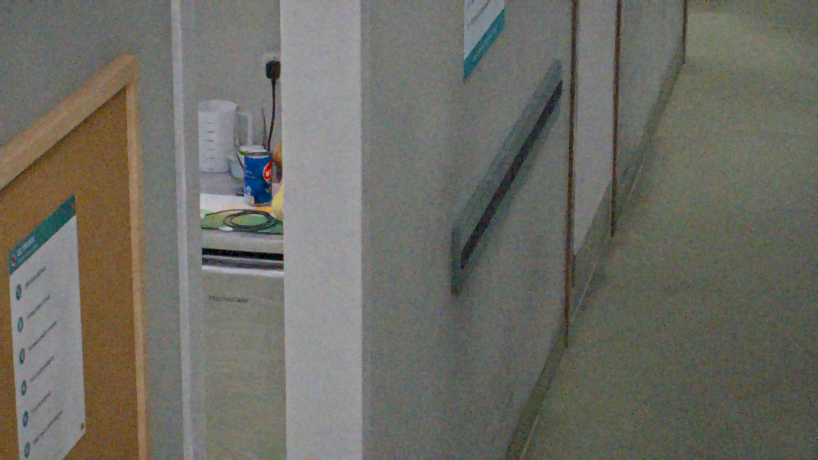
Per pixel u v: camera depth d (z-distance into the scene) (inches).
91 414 113.91
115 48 115.23
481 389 225.96
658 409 264.01
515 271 240.91
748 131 363.13
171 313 127.29
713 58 402.72
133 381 119.90
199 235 129.67
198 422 132.05
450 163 202.27
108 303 115.21
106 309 114.99
